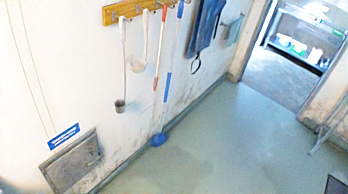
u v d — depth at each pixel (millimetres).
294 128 2799
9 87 732
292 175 2240
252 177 2161
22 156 936
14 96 768
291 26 4183
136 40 1224
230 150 2376
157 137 2069
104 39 1024
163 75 1709
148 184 1940
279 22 4299
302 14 3823
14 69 717
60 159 1152
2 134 790
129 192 1852
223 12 2021
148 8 1134
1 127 772
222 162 2245
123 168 1974
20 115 831
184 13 1482
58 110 1005
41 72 826
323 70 3801
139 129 1859
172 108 2235
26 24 674
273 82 3524
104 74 1153
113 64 1172
